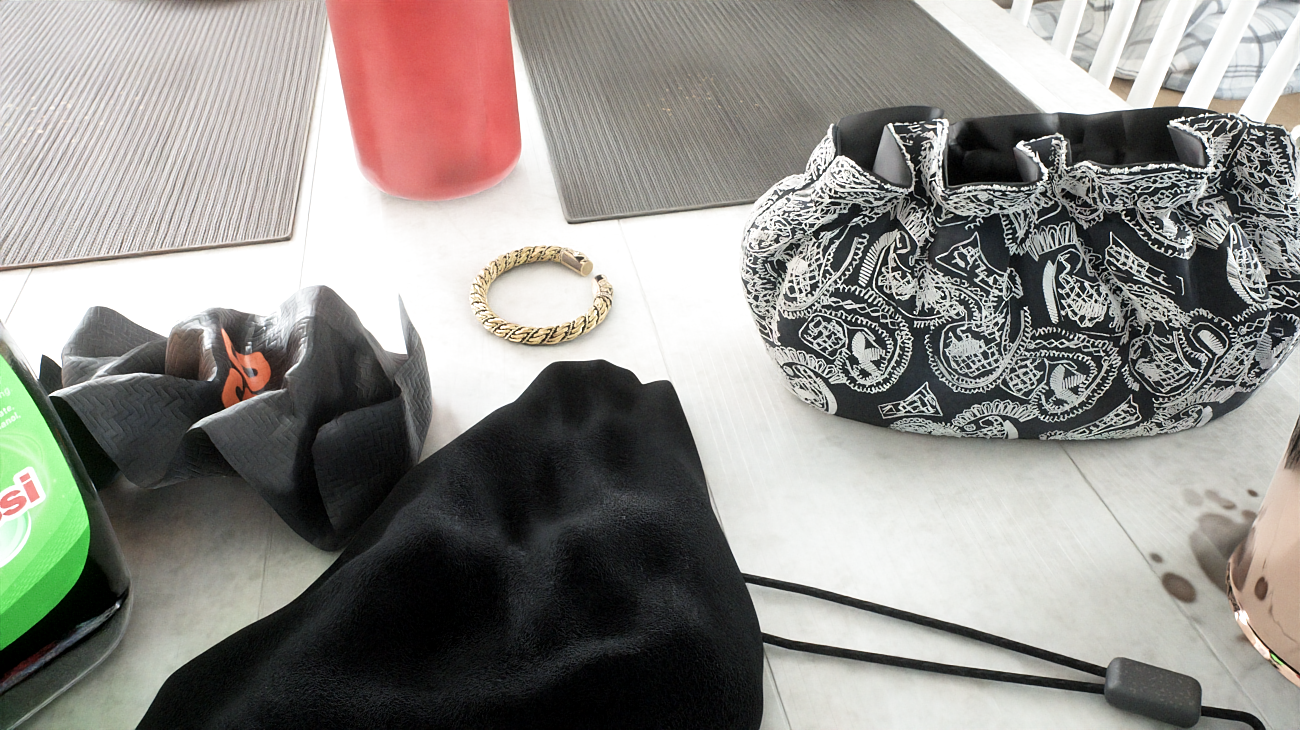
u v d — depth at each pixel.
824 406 0.439
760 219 0.416
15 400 0.299
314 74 0.732
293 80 0.726
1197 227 0.389
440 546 0.325
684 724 0.297
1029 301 0.390
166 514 0.404
